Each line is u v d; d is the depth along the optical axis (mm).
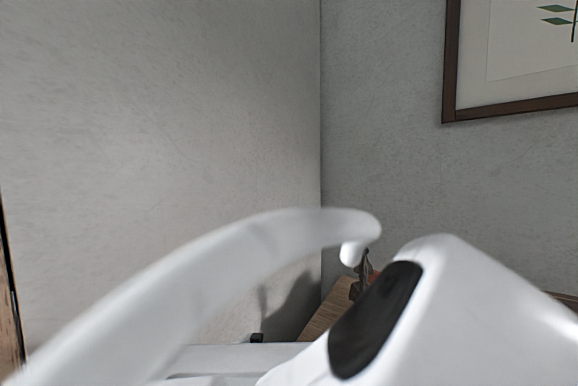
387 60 508
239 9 311
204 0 260
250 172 345
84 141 169
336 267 635
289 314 477
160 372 103
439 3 444
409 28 477
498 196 421
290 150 456
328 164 618
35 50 145
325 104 606
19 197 142
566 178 370
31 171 146
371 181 555
